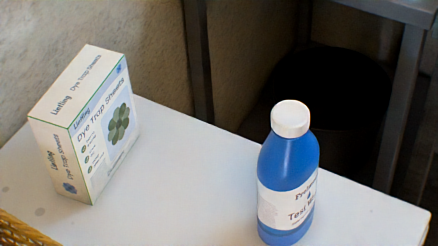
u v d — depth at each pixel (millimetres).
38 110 774
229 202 859
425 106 1176
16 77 965
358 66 1708
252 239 822
